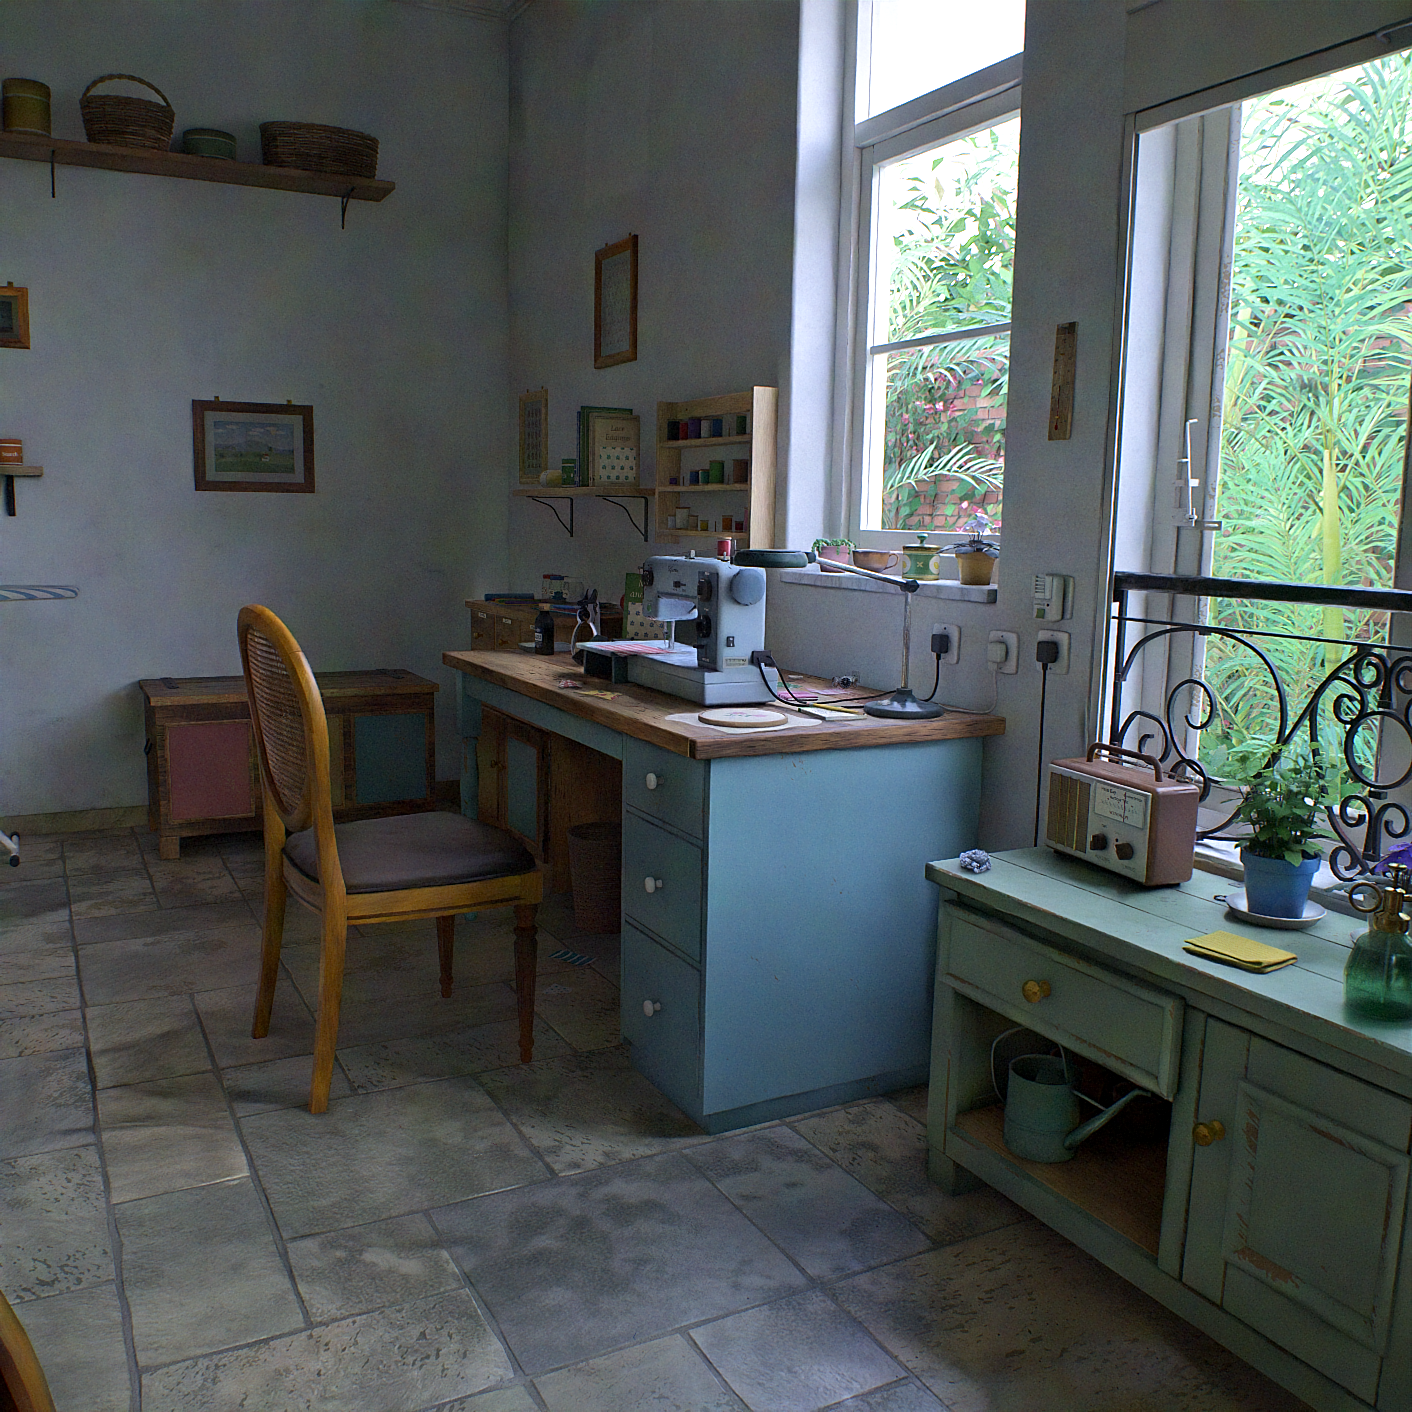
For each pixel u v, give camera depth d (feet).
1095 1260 6.480
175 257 14.303
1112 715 7.681
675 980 7.871
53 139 12.945
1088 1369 5.628
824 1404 5.381
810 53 10.104
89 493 14.237
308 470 15.289
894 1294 6.173
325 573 15.610
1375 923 4.857
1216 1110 5.404
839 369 10.565
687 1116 7.999
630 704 8.488
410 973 10.376
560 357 14.772
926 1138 7.234
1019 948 6.367
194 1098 8.071
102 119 13.202
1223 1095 5.368
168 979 10.106
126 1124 7.702
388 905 8.023
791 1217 6.853
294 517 15.340
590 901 11.411
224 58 14.236
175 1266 6.258
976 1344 5.797
